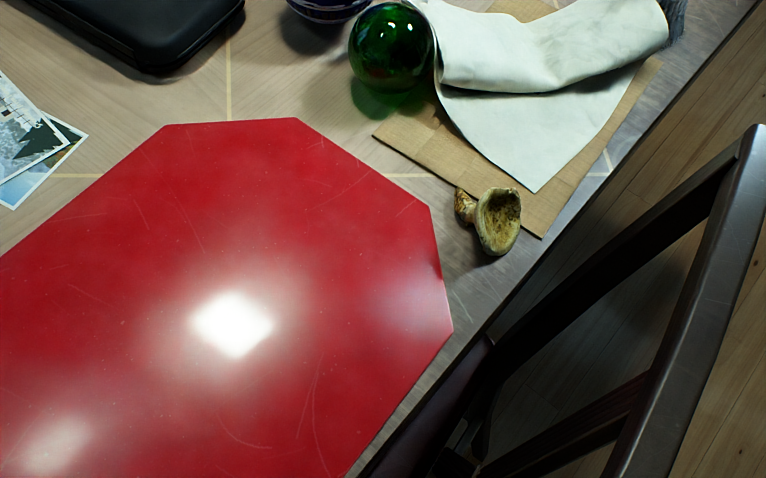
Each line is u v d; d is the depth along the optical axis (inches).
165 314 19.52
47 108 22.94
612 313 53.18
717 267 15.30
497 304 20.44
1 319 19.16
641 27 23.81
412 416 19.11
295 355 19.16
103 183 21.54
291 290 20.14
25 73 23.60
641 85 24.97
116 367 18.69
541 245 21.55
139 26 23.01
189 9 23.55
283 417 18.29
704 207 18.40
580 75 23.57
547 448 17.99
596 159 23.19
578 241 56.21
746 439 48.99
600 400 16.89
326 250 20.87
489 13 24.97
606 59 23.59
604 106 24.24
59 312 19.36
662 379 14.08
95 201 21.20
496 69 23.13
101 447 17.65
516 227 21.50
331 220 21.40
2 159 21.73
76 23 23.71
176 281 20.05
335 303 20.02
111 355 18.84
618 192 58.88
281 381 18.77
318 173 22.25
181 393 18.44
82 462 17.44
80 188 21.51
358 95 24.10
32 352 18.76
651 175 59.99
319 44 25.18
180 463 17.57
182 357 18.93
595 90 24.61
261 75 24.27
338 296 20.13
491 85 23.31
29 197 21.23
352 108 23.80
